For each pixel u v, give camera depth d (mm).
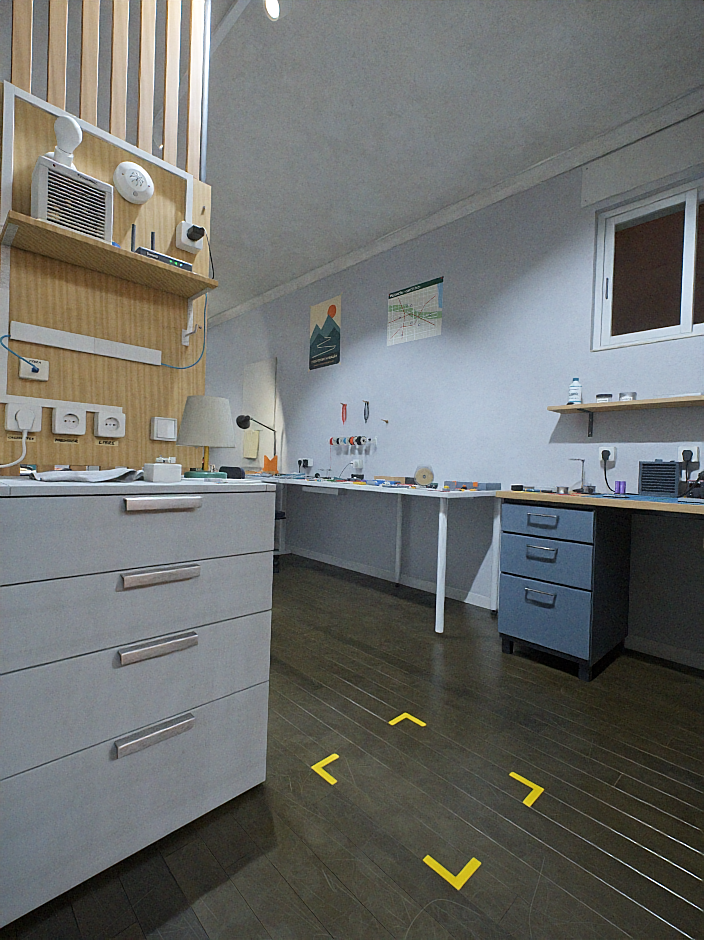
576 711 1589
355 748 1337
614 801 1161
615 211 2315
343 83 2022
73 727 857
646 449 2150
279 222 3200
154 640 959
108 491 888
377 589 3060
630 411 2203
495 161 2495
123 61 1294
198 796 1039
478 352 2819
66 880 857
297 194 2861
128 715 926
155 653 936
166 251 1391
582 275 2381
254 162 2572
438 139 2343
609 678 1854
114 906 848
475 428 2822
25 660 802
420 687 1719
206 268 1483
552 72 1934
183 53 1904
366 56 1886
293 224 3220
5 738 785
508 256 2689
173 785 997
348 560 3635
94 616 877
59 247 1122
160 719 973
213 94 2109
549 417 2488
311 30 1783
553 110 2134
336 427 3784
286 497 4110
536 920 848
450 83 2003
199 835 1012
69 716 852
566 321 2434
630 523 2143
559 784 1216
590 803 1151
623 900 895
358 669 1852
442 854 983
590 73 1933
